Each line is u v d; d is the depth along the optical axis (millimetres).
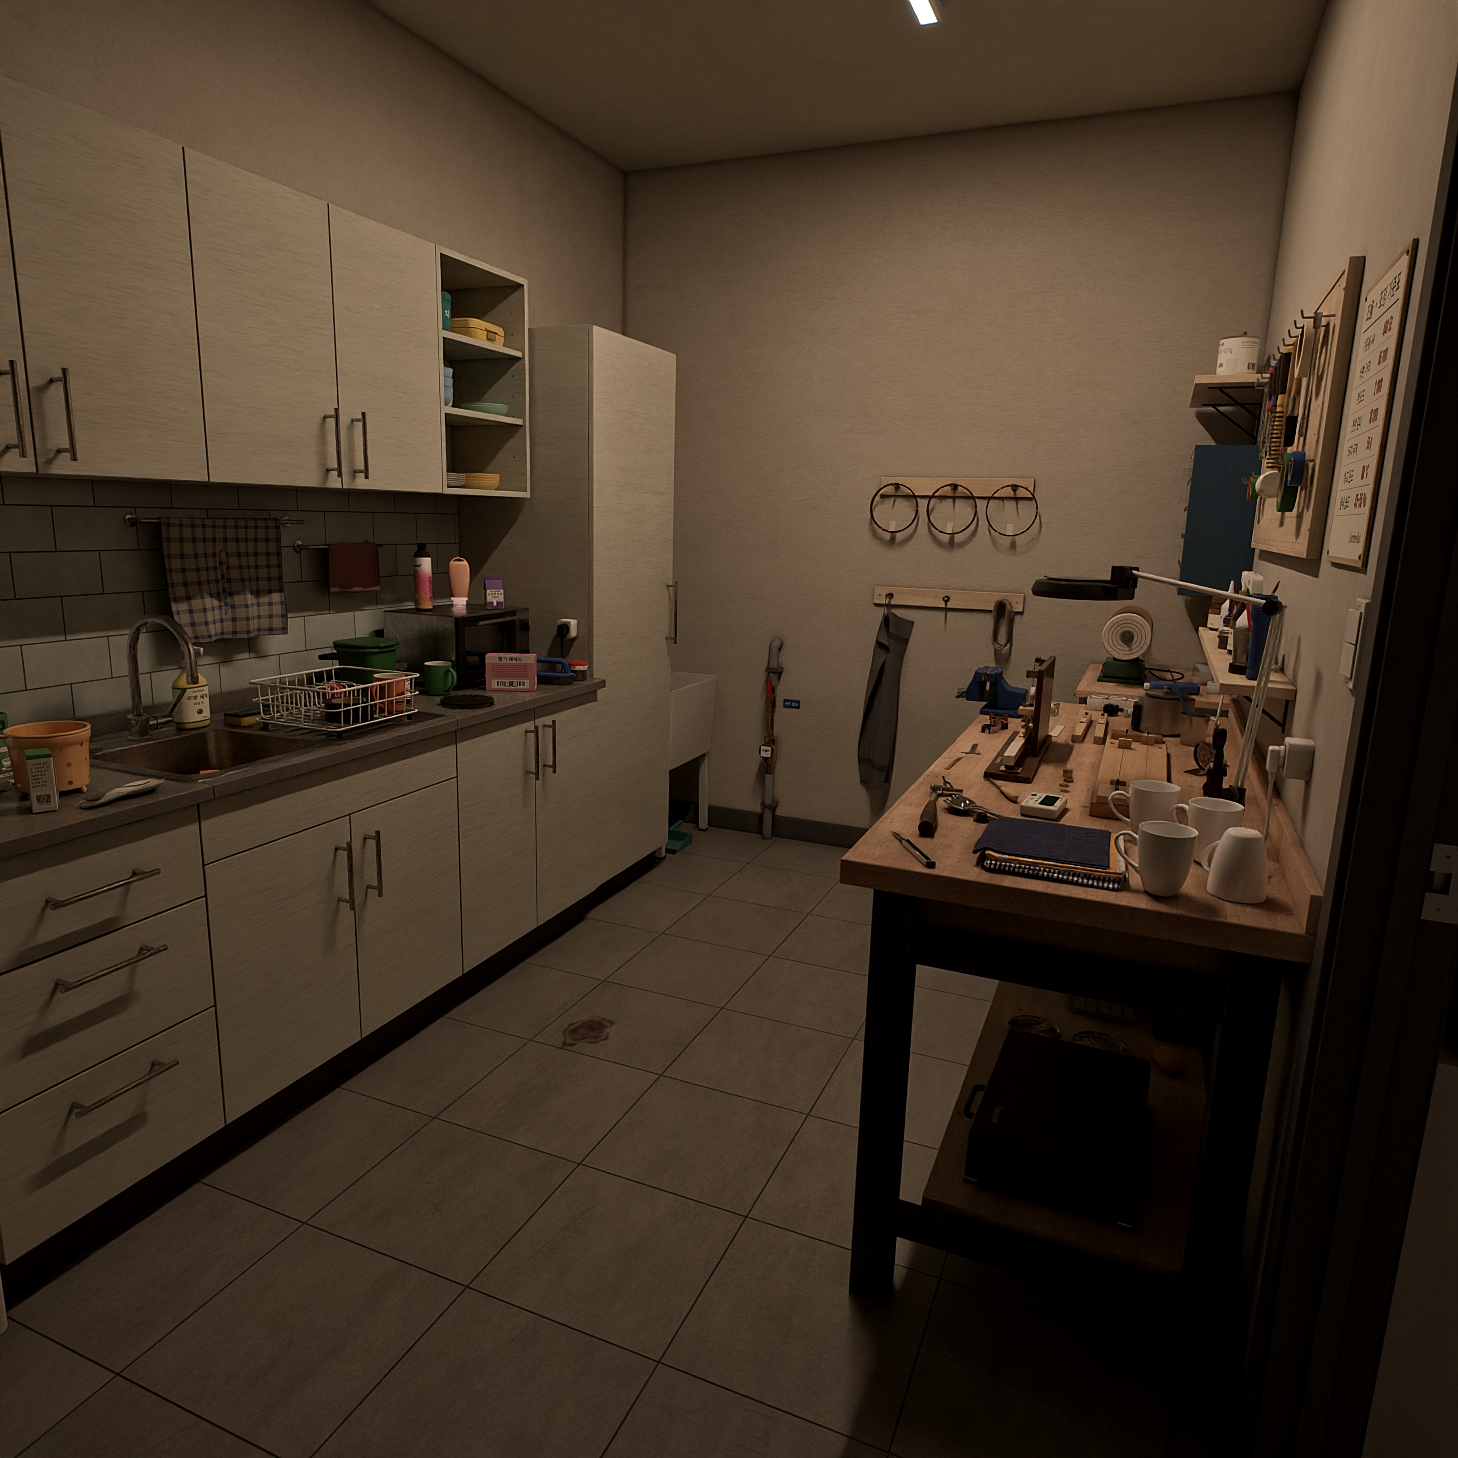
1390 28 1681
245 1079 2153
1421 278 1243
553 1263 1920
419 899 2625
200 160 2107
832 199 3937
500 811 2921
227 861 2049
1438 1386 1419
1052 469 3795
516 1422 1583
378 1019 2527
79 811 1780
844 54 3119
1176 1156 1988
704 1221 2046
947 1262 1951
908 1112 2443
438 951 2723
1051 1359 1730
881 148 3831
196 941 2001
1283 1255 1385
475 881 2844
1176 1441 1581
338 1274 1878
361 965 2449
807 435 4147
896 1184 1819
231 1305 1799
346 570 2963
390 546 3194
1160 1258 1709
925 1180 2192
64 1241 1873
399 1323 1769
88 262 1916
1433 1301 1402
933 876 1613
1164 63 3121
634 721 3696
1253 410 3500
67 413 1870
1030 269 3701
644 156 4054
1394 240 1439
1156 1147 2015
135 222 1992
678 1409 1614
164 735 2366
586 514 3283
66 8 2131
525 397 3250
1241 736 2568
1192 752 2539
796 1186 2161
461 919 2806
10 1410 1580
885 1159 1786
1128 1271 1679
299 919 2247
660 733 3908
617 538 3435
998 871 1630
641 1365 1695
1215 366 3522
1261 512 2693
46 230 1840
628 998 2979
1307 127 2890
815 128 3716
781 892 3857
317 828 2267
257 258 2261
